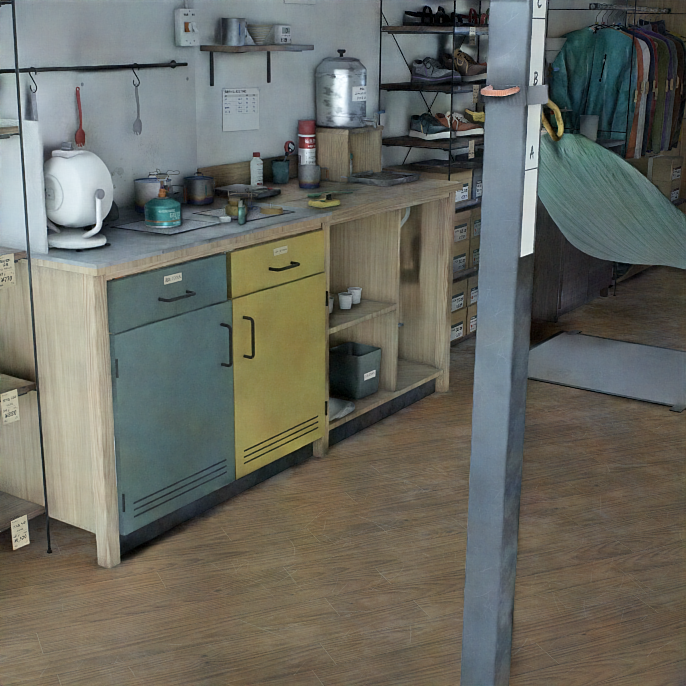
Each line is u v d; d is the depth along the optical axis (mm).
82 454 2980
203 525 3288
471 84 4786
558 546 3175
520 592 2913
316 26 4351
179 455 3160
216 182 3986
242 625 2740
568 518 3357
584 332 5414
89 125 3445
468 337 5073
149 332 2975
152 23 3597
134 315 2916
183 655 2605
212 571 3011
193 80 3802
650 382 4644
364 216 3805
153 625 2735
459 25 4612
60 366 2951
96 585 2927
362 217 3796
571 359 4956
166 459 3115
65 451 3018
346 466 3741
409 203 4042
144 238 3103
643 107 6081
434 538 3219
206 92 3885
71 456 3008
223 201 3764
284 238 3429
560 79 6083
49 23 3250
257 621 2760
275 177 4184
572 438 4014
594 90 6021
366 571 3020
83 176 2877
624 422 4181
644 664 2582
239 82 4023
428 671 2551
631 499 3496
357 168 4469
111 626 2727
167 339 3039
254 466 3470
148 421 3028
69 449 3006
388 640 2680
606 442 3977
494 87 1490
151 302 2962
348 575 2997
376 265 4114
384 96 4840
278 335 3464
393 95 4899
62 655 2597
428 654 2621
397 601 2863
